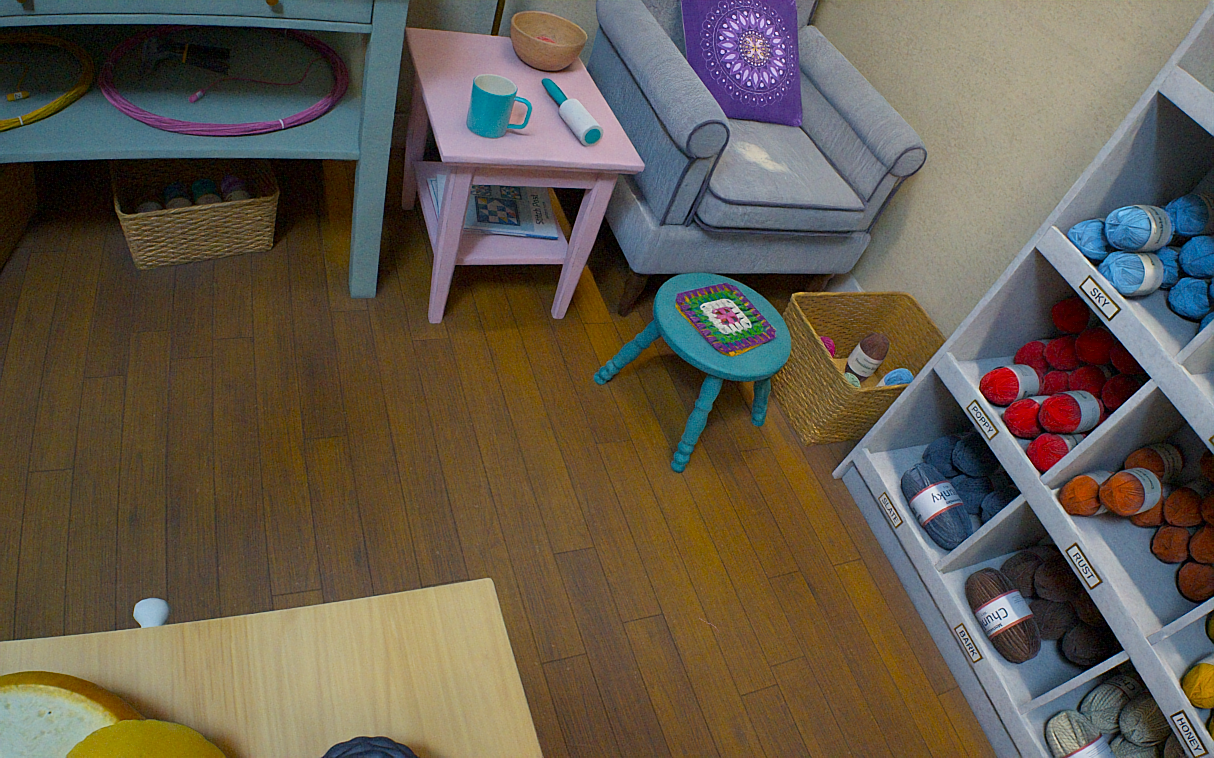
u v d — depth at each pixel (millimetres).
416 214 1884
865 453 1595
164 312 1444
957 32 1688
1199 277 1143
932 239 1827
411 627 417
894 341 1928
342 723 370
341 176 1900
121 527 1131
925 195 1835
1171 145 1092
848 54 2030
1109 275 1100
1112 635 1295
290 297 1575
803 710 1284
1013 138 1586
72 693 290
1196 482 1189
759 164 1692
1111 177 1107
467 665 412
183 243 1496
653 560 1409
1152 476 1140
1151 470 1212
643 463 1560
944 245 1795
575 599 1307
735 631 1355
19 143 1117
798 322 1691
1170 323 1141
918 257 1874
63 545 1076
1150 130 1041
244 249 1603
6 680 282
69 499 1128
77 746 264
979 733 1344
